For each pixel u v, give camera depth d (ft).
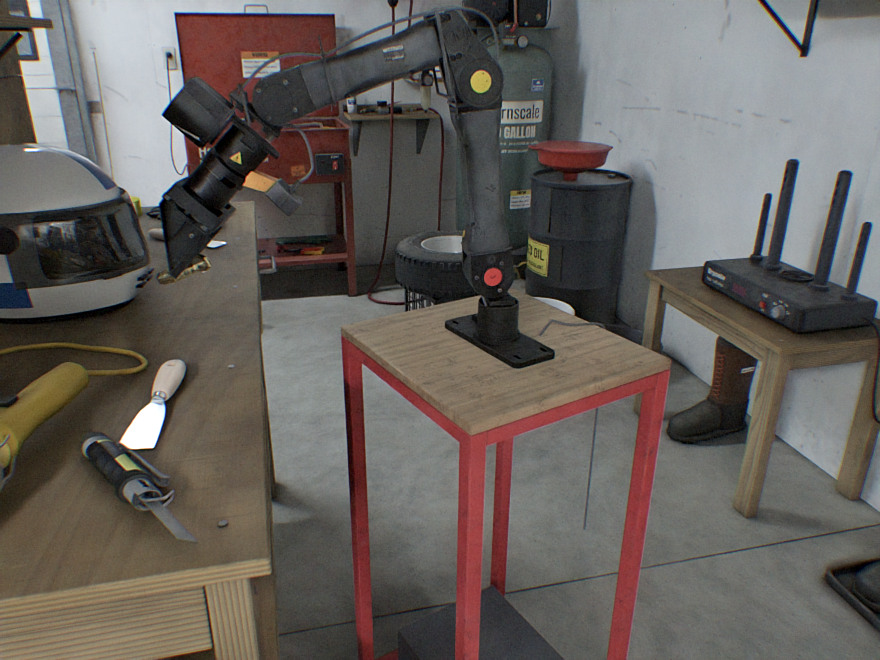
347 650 5.260
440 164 13.074
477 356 3.292
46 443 2.461
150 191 12.802
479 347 3.376
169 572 1.865
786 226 6.930
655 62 9.885
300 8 12.256
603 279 10.519
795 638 5.372
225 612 2.010
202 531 2.020
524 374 3.115
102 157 12.396
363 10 12.512
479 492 2.860
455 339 3.480
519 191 12.317
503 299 3.297
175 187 2.772
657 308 7.943
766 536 6.481
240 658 2.087
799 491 7.131
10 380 2.918
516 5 11.415
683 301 7.479
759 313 6.736
